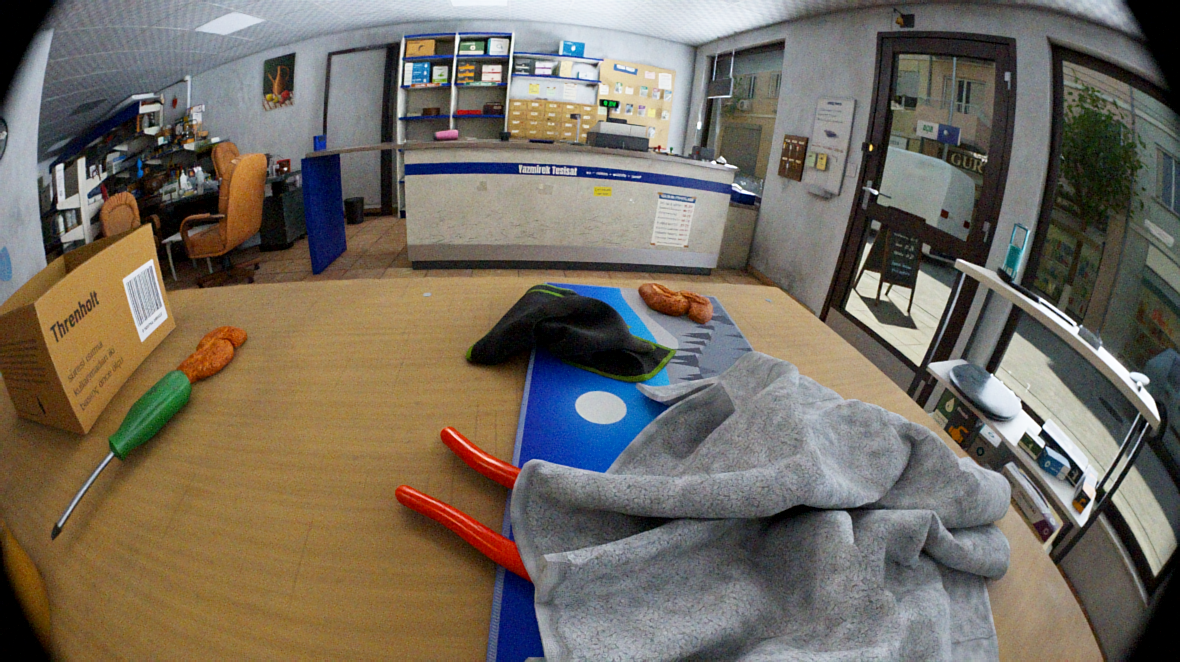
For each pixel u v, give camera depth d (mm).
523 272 2836
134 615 59
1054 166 739
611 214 2777
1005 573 126
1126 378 334
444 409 258
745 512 139
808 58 2256
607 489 153
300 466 190
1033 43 540
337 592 132
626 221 2823
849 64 1881
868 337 2089
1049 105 622
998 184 1068
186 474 153
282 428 213
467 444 212
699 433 241
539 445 236
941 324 1168
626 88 4126
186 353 255
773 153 2922
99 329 155
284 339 305
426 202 2483
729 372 313
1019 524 157
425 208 2501
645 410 275
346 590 134
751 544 170
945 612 100
